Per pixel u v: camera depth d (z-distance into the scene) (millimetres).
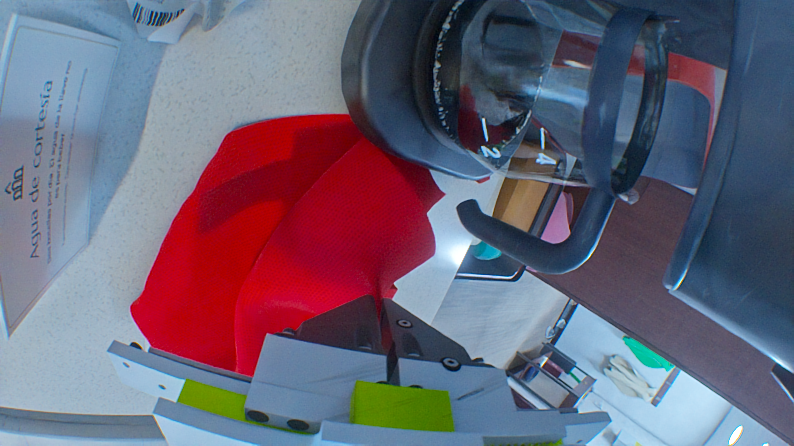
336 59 180
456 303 2129
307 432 92
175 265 161
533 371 3327
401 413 88
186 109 142
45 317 123
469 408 106
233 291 198
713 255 66
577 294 1283
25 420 125
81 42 76
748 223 54
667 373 3096
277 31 153
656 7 142
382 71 167
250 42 147
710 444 2337
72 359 140
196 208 156
